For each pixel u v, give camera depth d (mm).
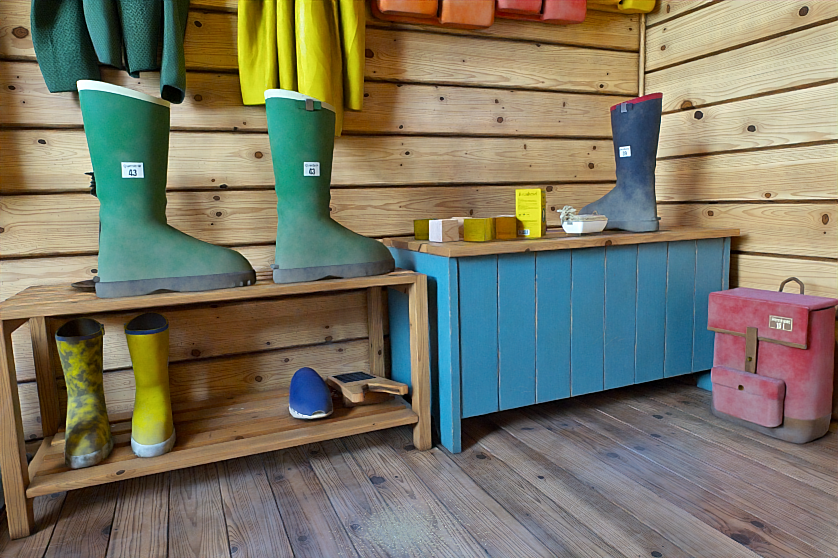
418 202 1589
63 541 965
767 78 1466
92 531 992
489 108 1645
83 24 1175
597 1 1674
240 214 1404
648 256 1418
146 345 1158
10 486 962
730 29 1551
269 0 1298
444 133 1602
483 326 1250
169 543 952
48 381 1232
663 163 1798
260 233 1428
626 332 1417
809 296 1290
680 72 1712
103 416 1134
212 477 1177
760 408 1261
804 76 1381
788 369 1240
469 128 1627
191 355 1396
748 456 1199
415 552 906
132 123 998
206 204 1371
